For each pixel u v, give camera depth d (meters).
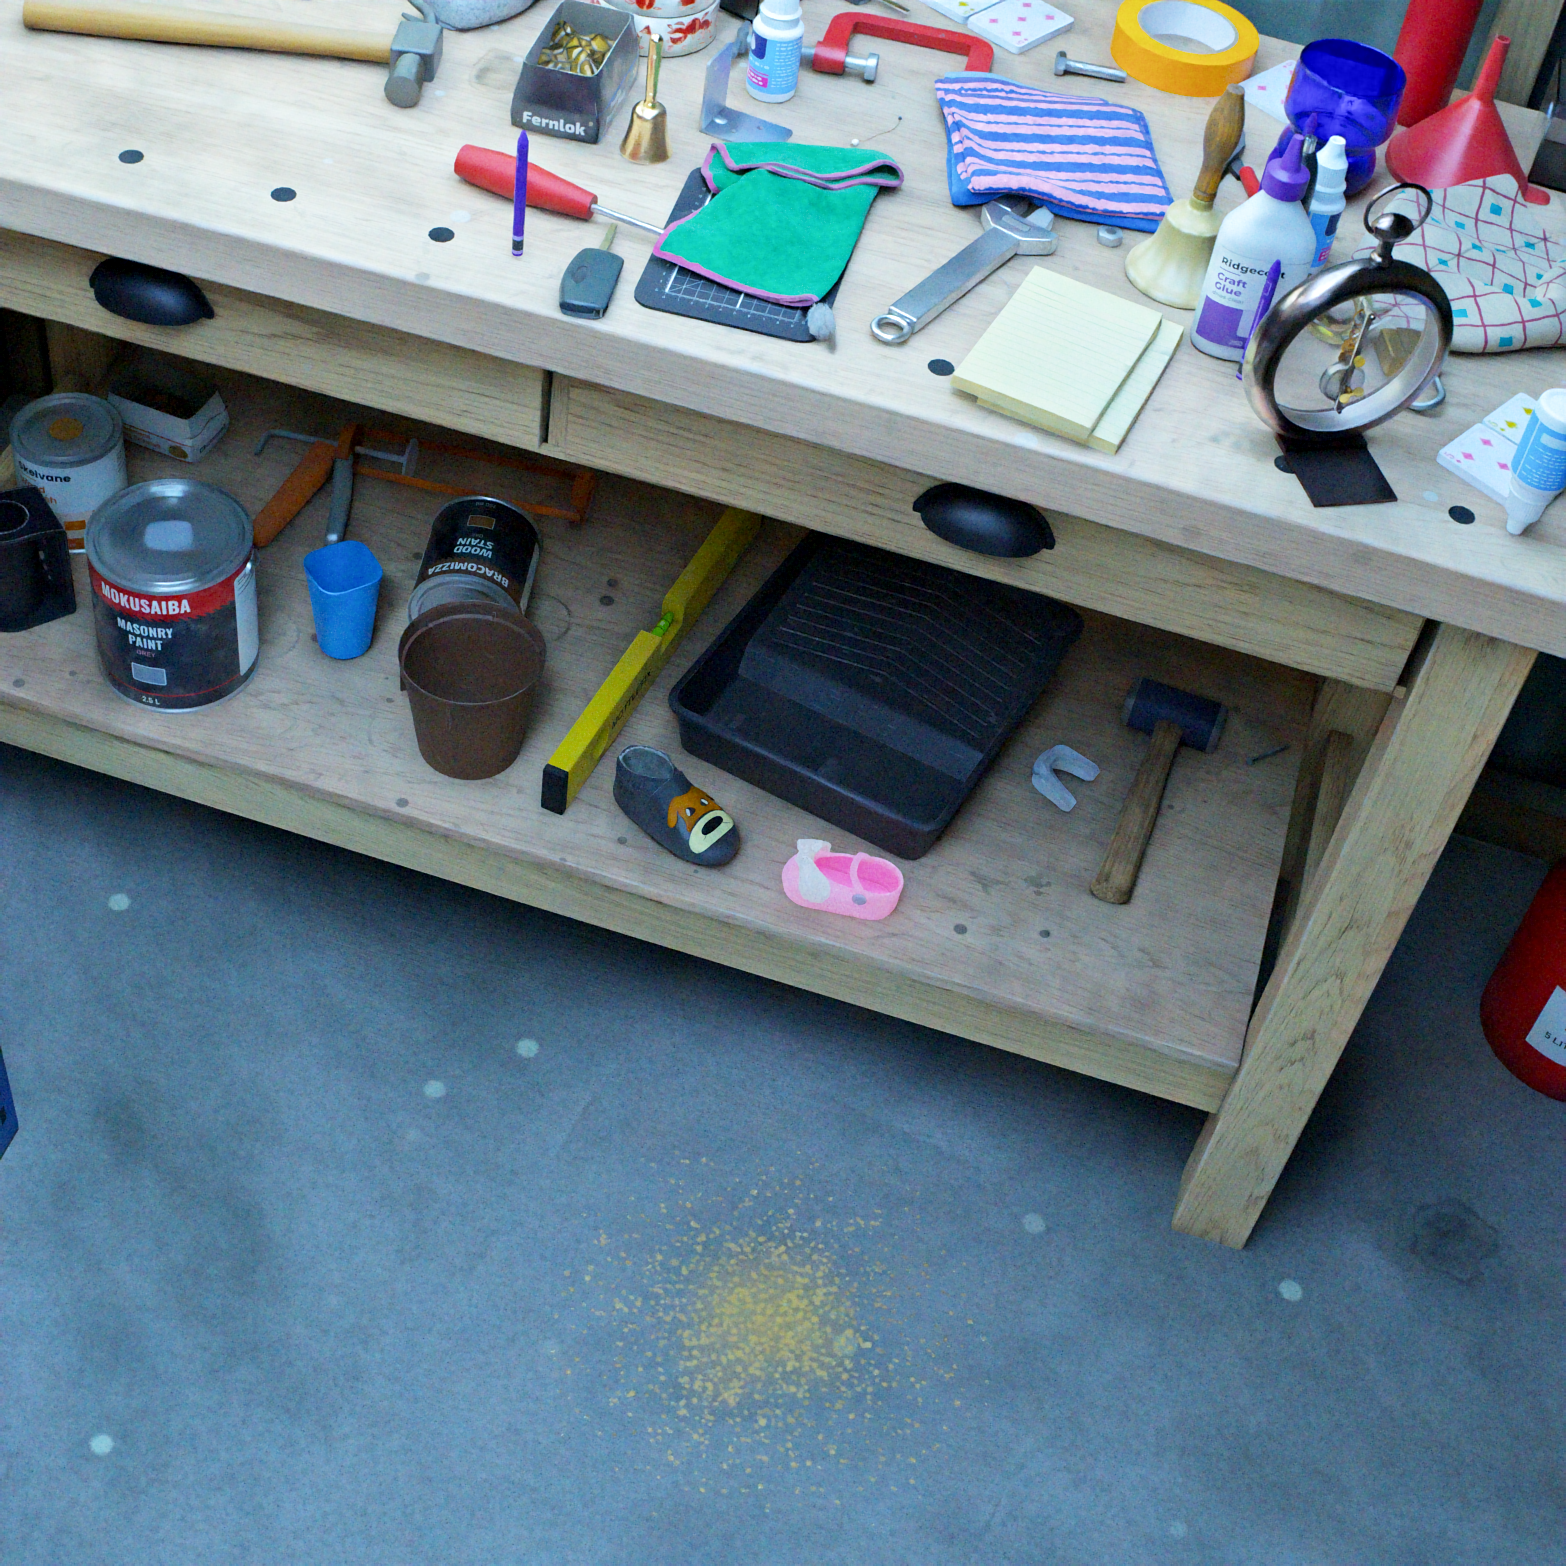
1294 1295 2.195
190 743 2.168
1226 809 2.252
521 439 1.777
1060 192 1.727
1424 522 1.568
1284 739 2.321
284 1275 2.099
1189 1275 2.198
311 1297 2.087
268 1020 2.275
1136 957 2.122
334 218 1.660
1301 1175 2.284
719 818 2.131
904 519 1.725
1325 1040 1.977
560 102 1.730
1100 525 1.677
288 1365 2.042
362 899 2.383
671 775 2.165
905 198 1.747
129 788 2.444
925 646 2.293
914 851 2.152
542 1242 2.150
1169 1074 2.104
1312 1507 2.054
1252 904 2.178
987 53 1.873
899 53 1.881
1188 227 1.668
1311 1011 1.957
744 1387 2.076
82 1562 1.903
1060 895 2.160
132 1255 2.094
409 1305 2.093
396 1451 2.001
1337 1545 2.032
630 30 1.773
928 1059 2.329
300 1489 1.968
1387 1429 2.112
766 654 2.284
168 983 2.290
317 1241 2.125
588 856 2.131
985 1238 2.202
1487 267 1.736
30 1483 1.942
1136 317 1.650
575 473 2.410
